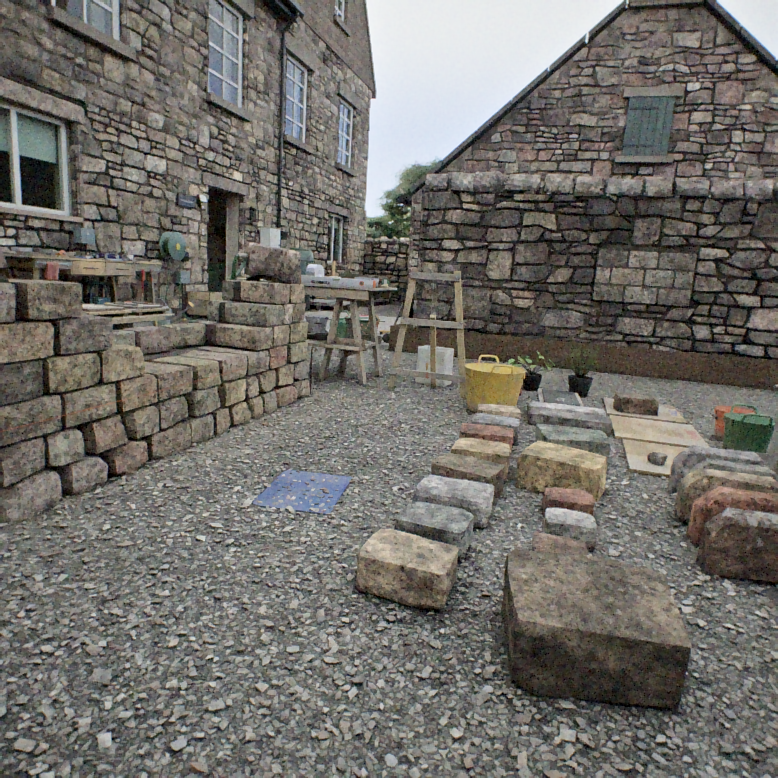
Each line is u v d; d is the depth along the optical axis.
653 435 3.356
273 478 2.337
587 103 9.926
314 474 2.403
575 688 1.188
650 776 1.022
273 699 1.144
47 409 1.903
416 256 11.220
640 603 1.269
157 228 7.934
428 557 1.520
